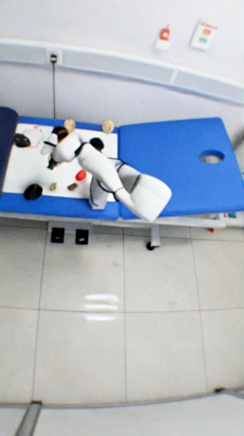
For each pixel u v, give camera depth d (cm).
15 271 163.1
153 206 61.1
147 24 105.9
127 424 98.4
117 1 96.1
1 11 96.6
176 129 146.9
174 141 142.6
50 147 88.3
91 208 125.0
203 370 155.7
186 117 161.0
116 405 126.6
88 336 153.4
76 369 142.2
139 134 149.2
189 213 122.8
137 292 174.1
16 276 161.7
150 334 161.6
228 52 116.9
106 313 162.9
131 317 164.8
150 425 96.4
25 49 111.3
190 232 206.9
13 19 100.7
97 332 155.8
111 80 135.6
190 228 208.8
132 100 149.0
